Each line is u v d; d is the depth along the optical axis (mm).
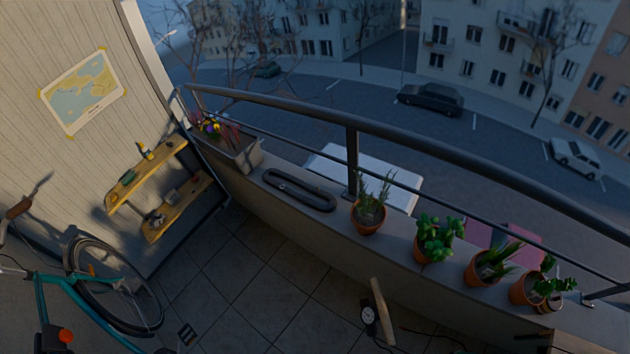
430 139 450
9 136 312
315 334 1022
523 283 372
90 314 389
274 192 895
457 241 616
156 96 986
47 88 423
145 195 1122
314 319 1088
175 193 1207
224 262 1419
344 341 971
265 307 1168
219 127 987
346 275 1249
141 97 909
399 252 638
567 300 319
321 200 833
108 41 608
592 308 249
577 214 236
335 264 1195
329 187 872
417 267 591
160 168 1166
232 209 1760
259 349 975
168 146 1065
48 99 444
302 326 1065
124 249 1044
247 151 921
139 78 854
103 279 584
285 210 1000
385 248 657
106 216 897
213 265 1408
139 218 1116
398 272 707
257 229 1590
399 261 617
